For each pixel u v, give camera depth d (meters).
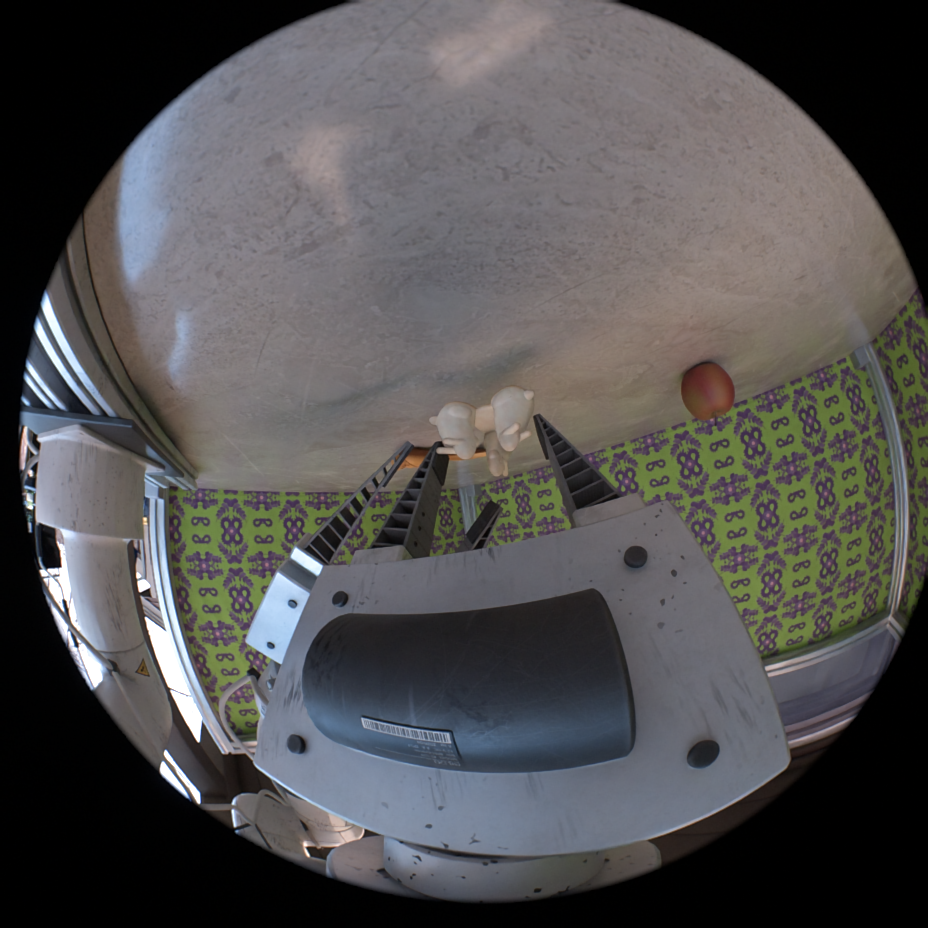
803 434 0.292
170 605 0.219
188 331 0.077
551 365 0.201
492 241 0.090
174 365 0.090
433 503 0.148
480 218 0.078
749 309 0.128
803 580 0.240
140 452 0.101
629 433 0.510
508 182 0.064
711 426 0.455
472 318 0.137
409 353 0.158
